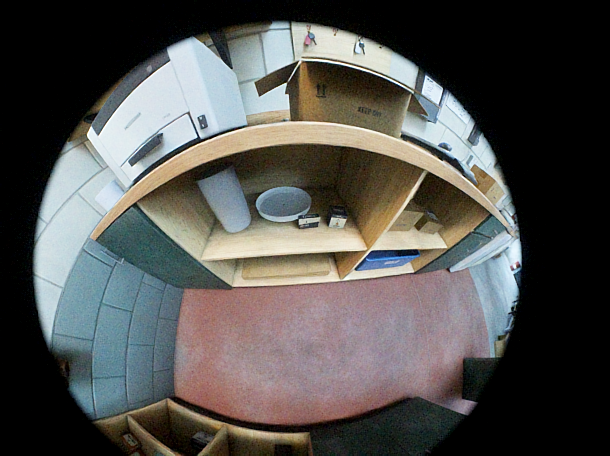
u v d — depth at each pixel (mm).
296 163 564
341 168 540
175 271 589
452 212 299
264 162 559
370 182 349
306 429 386
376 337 649
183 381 604
